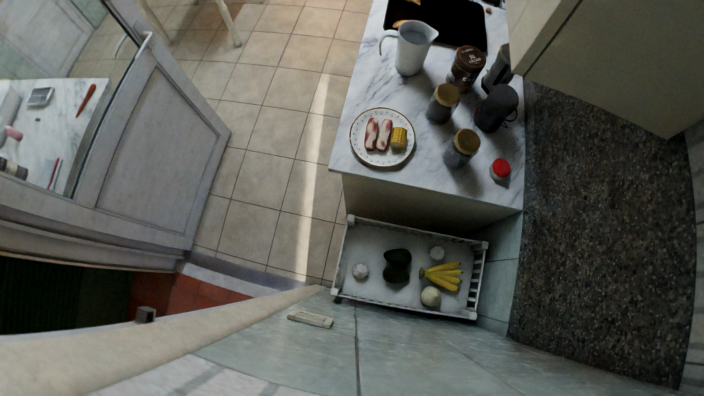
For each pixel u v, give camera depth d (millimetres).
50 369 101
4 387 61
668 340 262
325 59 2068
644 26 197
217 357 249
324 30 2141
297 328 479
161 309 1633
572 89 340
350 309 907
